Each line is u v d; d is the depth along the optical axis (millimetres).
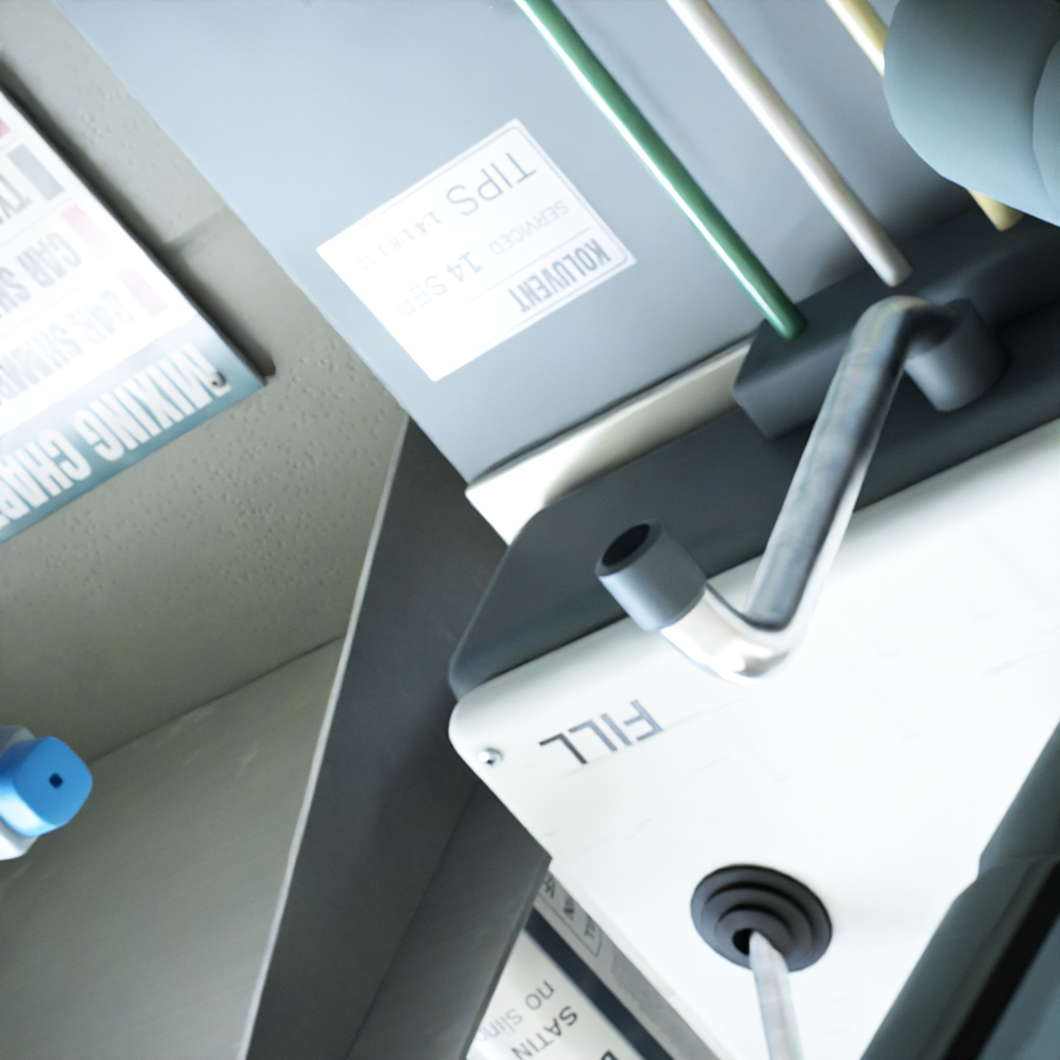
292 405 1150
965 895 94
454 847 972
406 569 1016
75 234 1119
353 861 940
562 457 874
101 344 1150
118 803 1238
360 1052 900
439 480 1049
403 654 997
